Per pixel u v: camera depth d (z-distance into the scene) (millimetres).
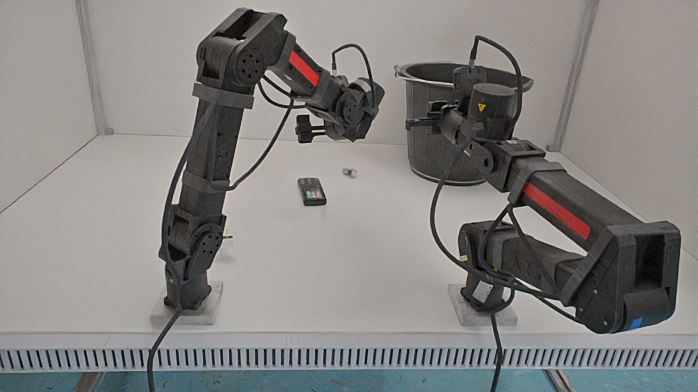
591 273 546
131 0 1351
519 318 822
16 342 708
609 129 1348
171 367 734
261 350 732
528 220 1150
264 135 1535
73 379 1665
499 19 1440
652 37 1192
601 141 1383
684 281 958
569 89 1523
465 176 1281
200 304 771
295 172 1319
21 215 1024
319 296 841
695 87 1055
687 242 1064
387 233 1052
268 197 1172
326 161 1406
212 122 680
